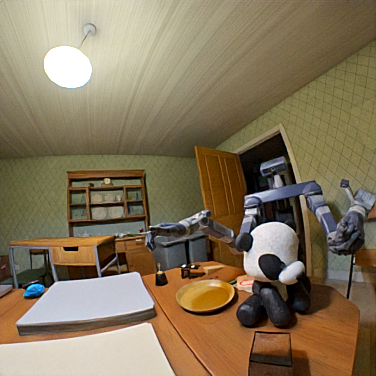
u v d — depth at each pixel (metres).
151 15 0.564
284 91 1.341
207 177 1.940
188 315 0.392
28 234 1.539
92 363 0.161
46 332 0.225
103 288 0.532
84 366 0.149
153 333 0.284
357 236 0.197
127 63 0.915
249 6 0.503
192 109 1.690
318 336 0.162
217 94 1.451
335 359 0.101
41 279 1.463
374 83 0.549
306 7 0.417
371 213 0.683
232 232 0.641
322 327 0.178
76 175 1.961
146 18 0.579
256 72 1.111
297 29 0.587
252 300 0.325
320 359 0.115
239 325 0.298
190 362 0.198
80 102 1.174
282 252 0.302
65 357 0.157
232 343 0.237
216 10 0.555
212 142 2.692
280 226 0.350
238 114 1.857
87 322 0.300
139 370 0.163
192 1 0.497
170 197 2.887
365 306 0.480
